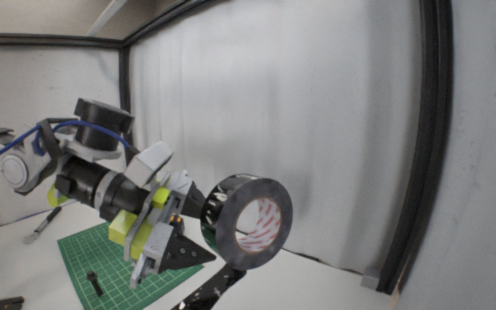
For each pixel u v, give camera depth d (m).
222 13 0.531
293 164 0.511
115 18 1.490
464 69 0.189
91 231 0.615
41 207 0.705
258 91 0.526
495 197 0.112
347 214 0.444
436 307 0.162
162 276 0.459
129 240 0.182
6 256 0.410
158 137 0.872
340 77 0.400
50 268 0.417
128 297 0.382
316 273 0.472
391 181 0.377
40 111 0.650
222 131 0.632
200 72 0.642
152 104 0.845
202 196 0.305
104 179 0.221
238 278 0.270
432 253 0.240
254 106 0.548
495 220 0.108
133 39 0.771
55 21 1.092
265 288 0.436
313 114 0.452
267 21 0.458
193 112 0.694
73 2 1.151
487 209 0.121
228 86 0.589
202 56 0.621
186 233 0.657
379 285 0.379
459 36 0.199
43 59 0.610
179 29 0.658
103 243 0.561
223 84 0.591
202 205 0.290
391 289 0.362
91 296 0.363
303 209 0.519
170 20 0.635
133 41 0.813
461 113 0.206
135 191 0.230
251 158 0.593
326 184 0.476
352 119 0.402
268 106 0.517
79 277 0.410
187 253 0.213
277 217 0.301
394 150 0.363
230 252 0.253
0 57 0.470
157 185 0.251
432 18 0.230
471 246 0.134
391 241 0.403
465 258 0.138
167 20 0.643
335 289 0.414
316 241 0.522
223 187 0.272
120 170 1.017
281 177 0.553
